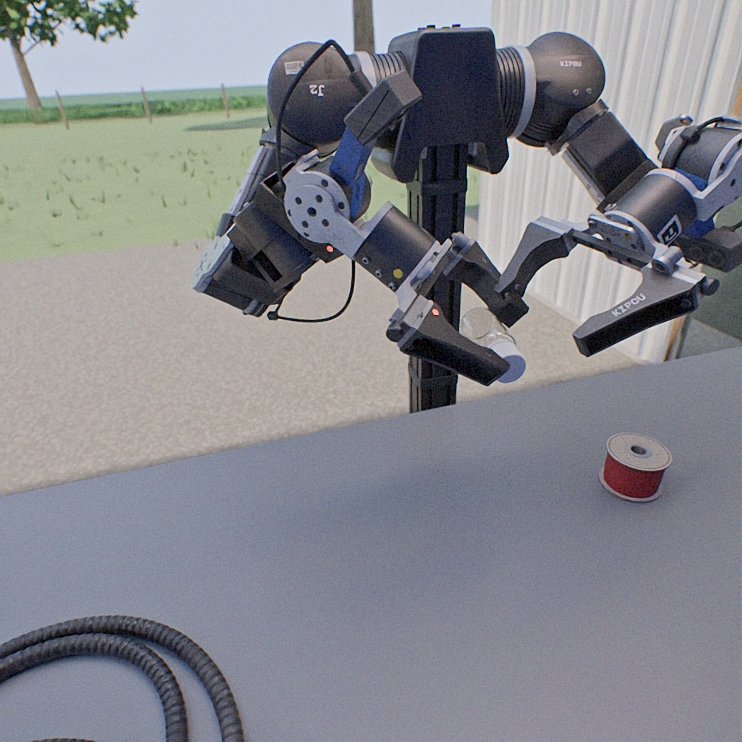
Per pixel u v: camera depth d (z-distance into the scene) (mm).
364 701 381
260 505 563
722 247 441
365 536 519
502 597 452
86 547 523
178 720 362
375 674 398
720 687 379
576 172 654
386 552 500
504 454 620
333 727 367
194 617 448
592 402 708
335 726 367
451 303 735
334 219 398
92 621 433
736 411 675
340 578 476
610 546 494
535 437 646
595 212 435
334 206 393
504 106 598
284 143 553
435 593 458
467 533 516
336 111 551
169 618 448
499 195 3383
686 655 400
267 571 487
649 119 2128
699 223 449
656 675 388
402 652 412
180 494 584
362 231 400
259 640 427
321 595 462
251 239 469
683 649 404
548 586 459
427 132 581
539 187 2944
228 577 483
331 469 610
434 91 562
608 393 725
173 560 503
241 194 563
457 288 715
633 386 738
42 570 500
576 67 605
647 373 767
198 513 557
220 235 576
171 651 422
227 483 597
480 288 478
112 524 549
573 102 601
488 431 661
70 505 577
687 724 359
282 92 537
